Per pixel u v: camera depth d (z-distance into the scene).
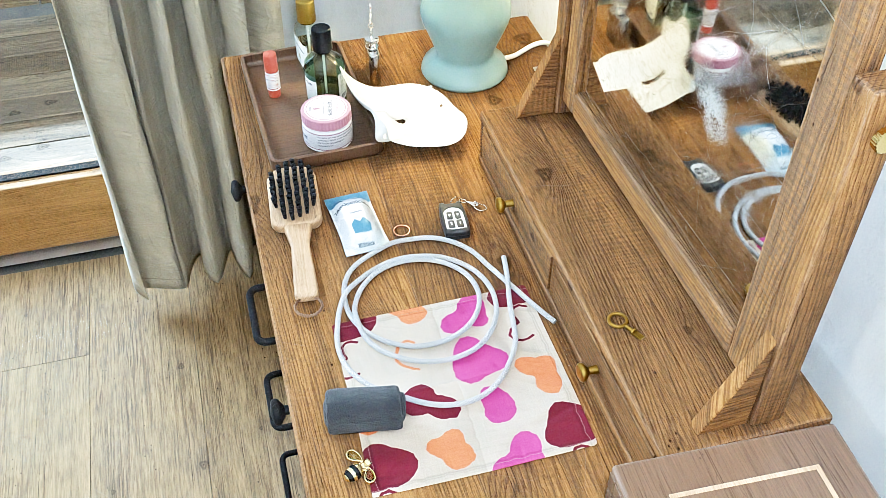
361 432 0.927
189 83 1.948
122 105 1.840
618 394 0.896
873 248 0.821
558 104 1.181
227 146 1.971
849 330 0.877
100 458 1.921
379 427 0.922
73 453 1.930
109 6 1.699
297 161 1.221
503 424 0.941
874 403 0.860
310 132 1.236
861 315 0.855
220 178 2.096
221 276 2.220
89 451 1.933
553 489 0.888
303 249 1.106
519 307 1.057
